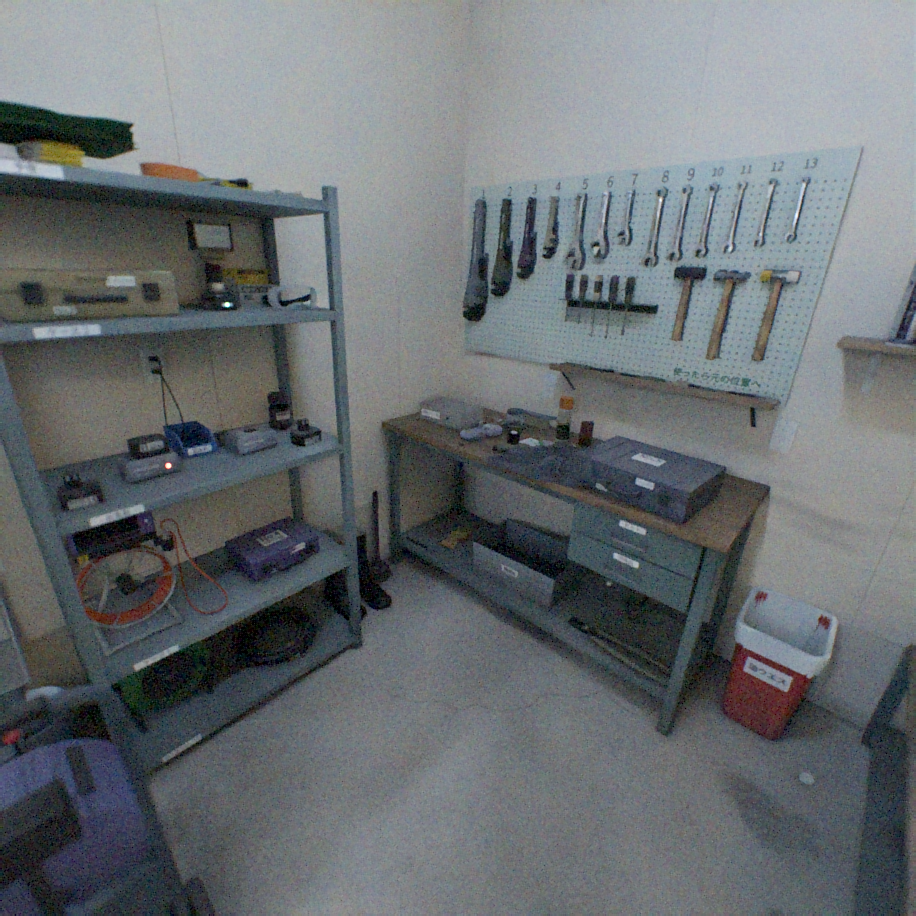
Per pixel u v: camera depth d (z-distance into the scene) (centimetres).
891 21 126.8
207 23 141.9
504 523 251.2
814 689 184.1
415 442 226.5
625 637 195.9
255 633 201.8
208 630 149.8
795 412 165.4
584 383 218.8
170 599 161.4
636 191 180.4
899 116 130.4
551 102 195.8
